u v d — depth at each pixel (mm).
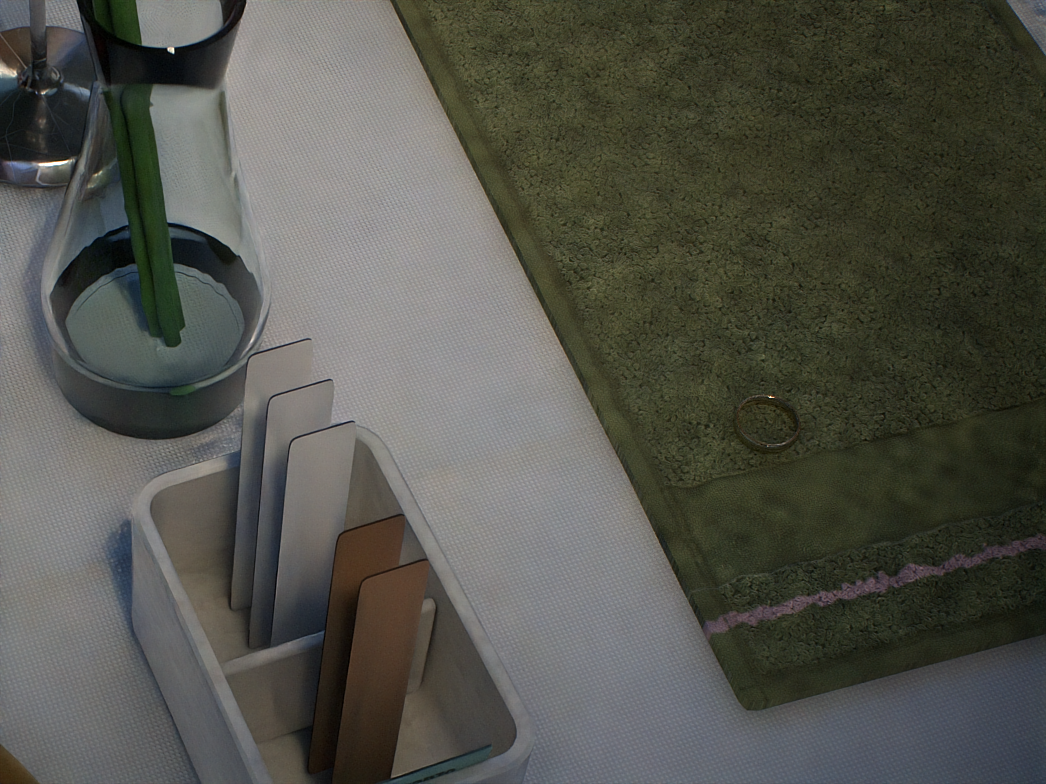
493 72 771
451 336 715
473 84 768
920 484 687
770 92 773
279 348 564
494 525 677
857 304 724
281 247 731
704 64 778
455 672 608
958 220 745
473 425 696
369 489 631
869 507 682
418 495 681
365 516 641
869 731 645
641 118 763
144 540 601
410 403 700
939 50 787
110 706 638
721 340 713
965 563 672
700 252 733
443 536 674
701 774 635
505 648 654
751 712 646
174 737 633
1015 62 786
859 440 695
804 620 659
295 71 773
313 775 622
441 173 751
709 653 656
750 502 681
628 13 790
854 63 782
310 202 742
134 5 586
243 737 570
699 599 661
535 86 769
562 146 755
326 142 756
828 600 663
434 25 782
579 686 648
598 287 723
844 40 788
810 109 769
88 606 655
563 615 661
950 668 658
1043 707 652
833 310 722
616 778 633
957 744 644
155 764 628
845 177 753
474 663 593
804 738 643
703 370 707
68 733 632
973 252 738
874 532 677
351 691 564
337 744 585
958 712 650
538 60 776
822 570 669
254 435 584
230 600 645
